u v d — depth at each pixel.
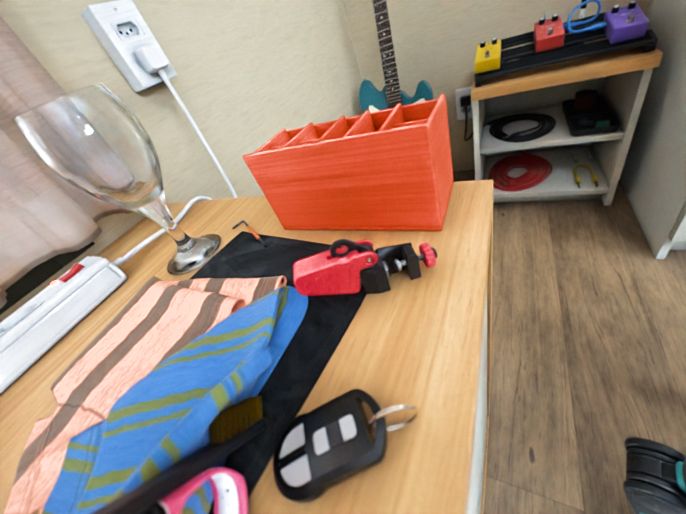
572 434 0.548
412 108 0.241
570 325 0.699
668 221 0.697
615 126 0.801
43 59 0.387
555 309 0.740
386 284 0.198
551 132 0.919
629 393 0.565
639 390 0.564
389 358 0.166
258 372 0.141
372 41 1.142
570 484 0.499
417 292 0.195
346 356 0.175
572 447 0.534
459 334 0.163
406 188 0.216
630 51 0.696
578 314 0.712
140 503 0.088
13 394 0.250
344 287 0.192
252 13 0.708
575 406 0.579
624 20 0.664
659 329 0.630
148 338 0.234
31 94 0.305
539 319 0.734
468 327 0.165
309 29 0.915
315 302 0.217
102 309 0.312
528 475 0.525
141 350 0.225
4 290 0.328
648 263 0.750
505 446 0.568
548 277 0.815
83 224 0.354
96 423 0.189
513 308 0.779
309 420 0.142
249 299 0.236
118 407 0.175
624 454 0.504
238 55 0.676
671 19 0.698
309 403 0.161
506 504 0.506
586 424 0.552
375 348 0.173
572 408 0.578
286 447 0.138
